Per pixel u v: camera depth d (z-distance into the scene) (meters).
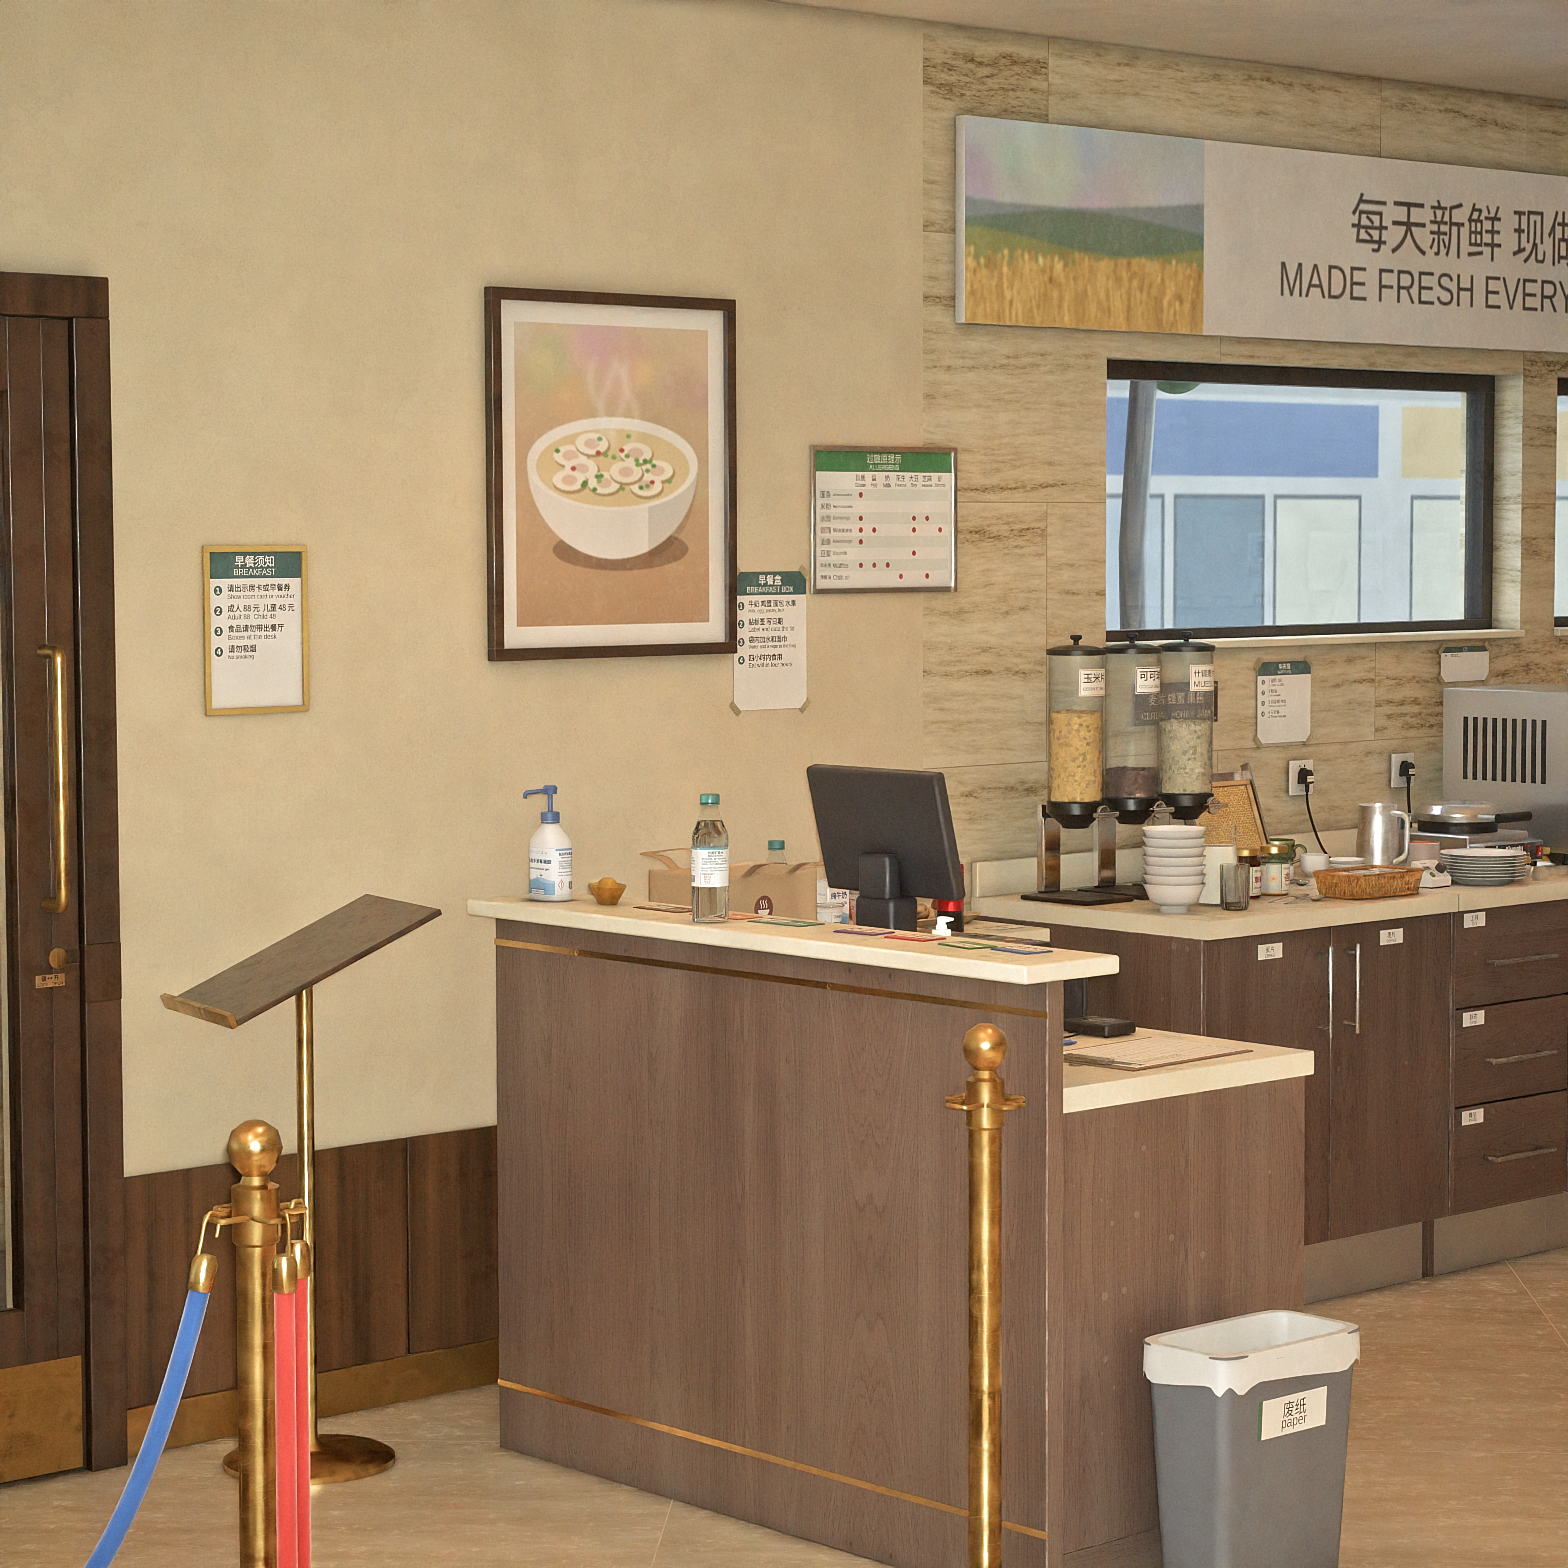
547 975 6.713
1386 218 9.102
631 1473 6.602
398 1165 7.223
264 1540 4.680
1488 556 9.648
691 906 6.937
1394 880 8.248
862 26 7.919
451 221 7.205
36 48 6.568
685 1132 6.440
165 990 6.850
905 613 8.097
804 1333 6.231
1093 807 8.128
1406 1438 6.946
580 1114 6.661
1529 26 8.182
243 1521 4.683
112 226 6.691
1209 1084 6.061
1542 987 8.584
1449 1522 6.361
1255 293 8.785
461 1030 7.324
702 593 7.678
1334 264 8.977
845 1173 6.133
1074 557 8.453
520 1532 6.310
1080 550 8.466
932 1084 5.964
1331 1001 7.996
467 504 7.267
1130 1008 7.929
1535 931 8.554
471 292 7.247
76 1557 6.172
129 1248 6.815
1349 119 9.034
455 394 7.233
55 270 6.616
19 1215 6.625
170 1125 6.873
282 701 6.991
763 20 7.727
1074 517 8.447
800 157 7.818
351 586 7.088
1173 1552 5.898
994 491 8.266
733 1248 6.359
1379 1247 8.317
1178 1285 6.034
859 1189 6.109
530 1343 6.807
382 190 7.090
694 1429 6.463
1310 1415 5.928
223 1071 6.947
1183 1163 6.027
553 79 7.358
